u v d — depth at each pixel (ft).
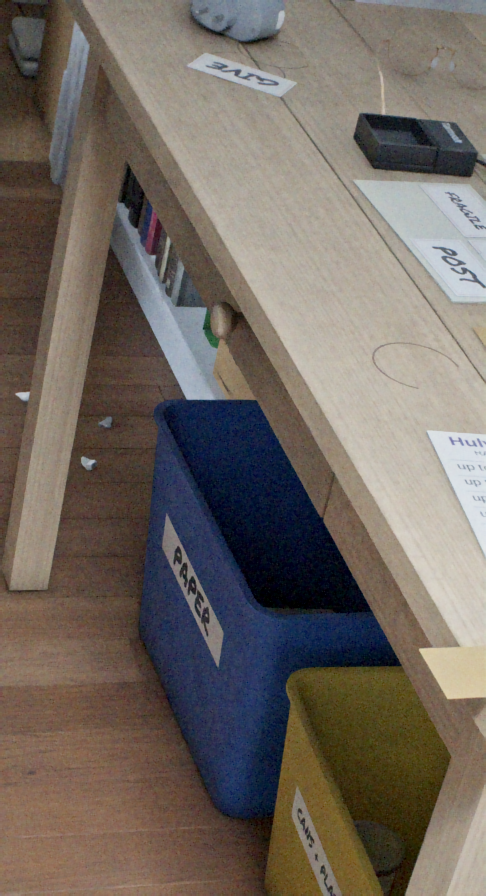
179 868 7.148
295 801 6.748
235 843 7.316
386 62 6.991
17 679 7.822
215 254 5.628
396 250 5.741
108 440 9.365
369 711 6.962
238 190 5.856
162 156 6.065
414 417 4.979
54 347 7.652
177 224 6.387
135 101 6.317
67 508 8.845
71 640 8.092
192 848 7.247
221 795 7.378
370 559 5.020
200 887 7.091
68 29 11.631
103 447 9.307
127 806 7.359
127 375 9.883
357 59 6.956
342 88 6.696
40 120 12.177
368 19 7.330
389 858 6.870
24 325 10.083
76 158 7.305
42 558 8.204
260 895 7.120
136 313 10.415
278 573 8.380
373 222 5.867
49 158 11.720
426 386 5.121
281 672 6.980
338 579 8.415
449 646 4.286
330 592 8.461
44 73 12.127
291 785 6.785
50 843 7.115
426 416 4.995
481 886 4.543
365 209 5.928
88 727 7.678
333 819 6.381
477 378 5.212
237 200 5.798
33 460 7.918
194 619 7.485
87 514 8.839
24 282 10.448
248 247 5.562
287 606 8.484
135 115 6.317
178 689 7.744
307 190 5.955
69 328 7.624
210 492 8.061
